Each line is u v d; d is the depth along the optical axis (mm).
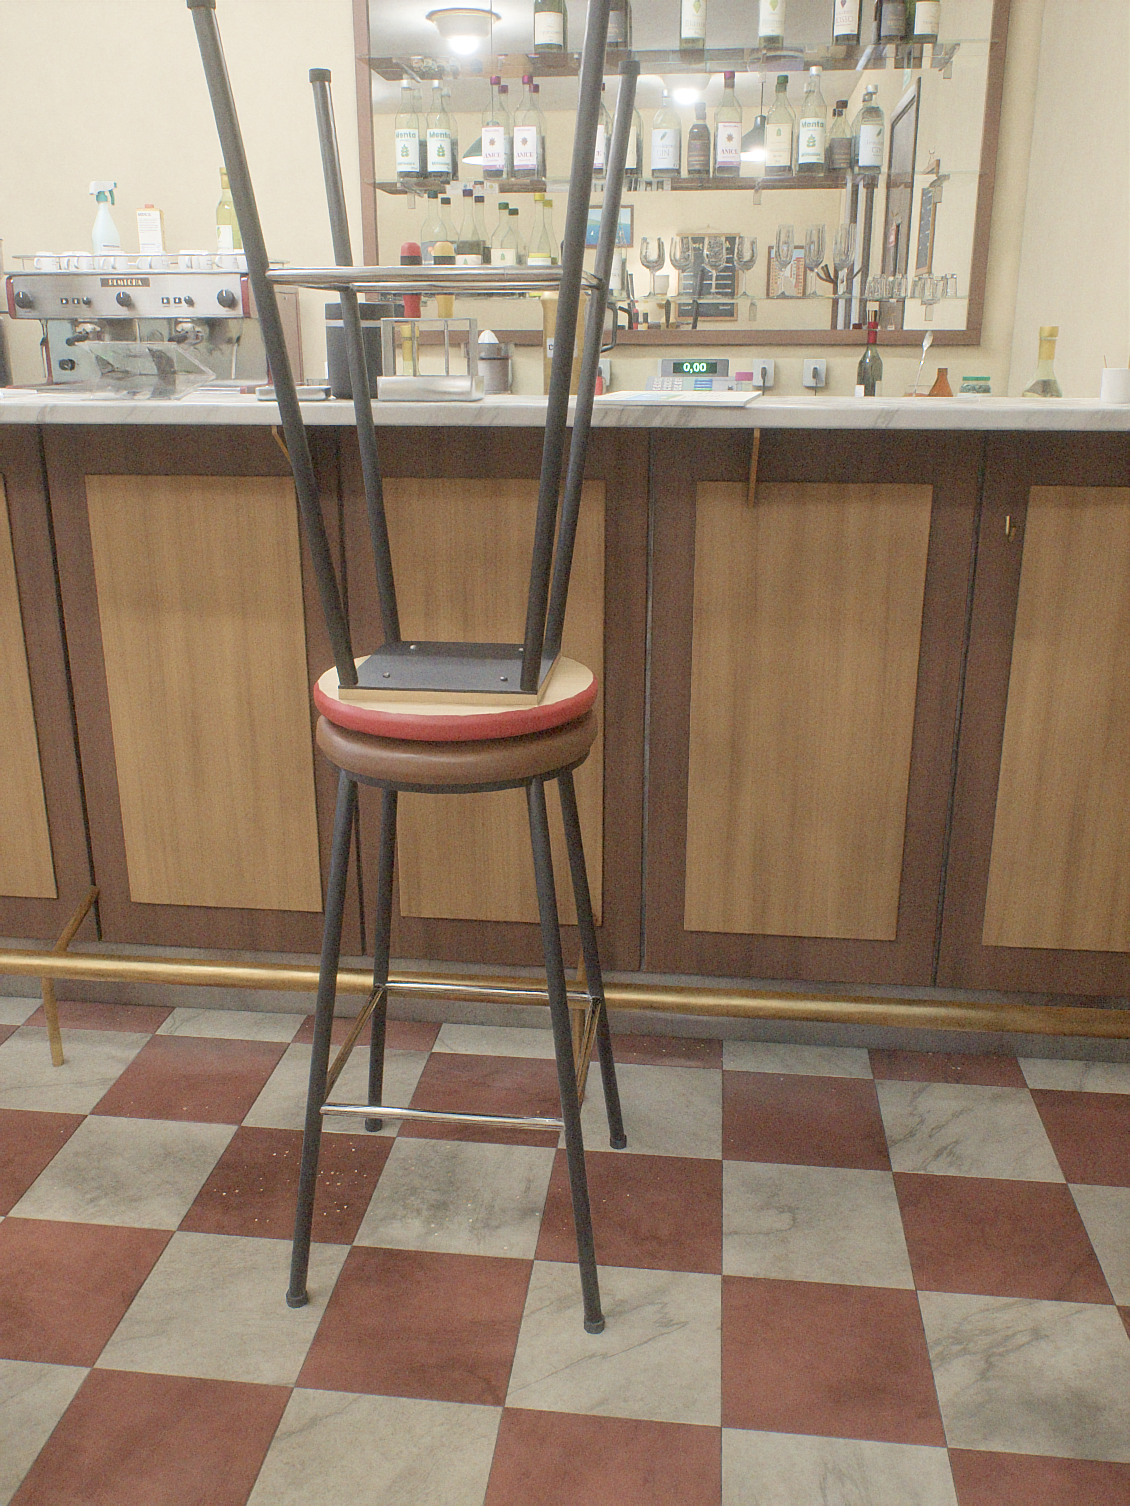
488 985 1893
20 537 2128
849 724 2051
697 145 3802
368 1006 1832
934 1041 2225
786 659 2032
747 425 1716
